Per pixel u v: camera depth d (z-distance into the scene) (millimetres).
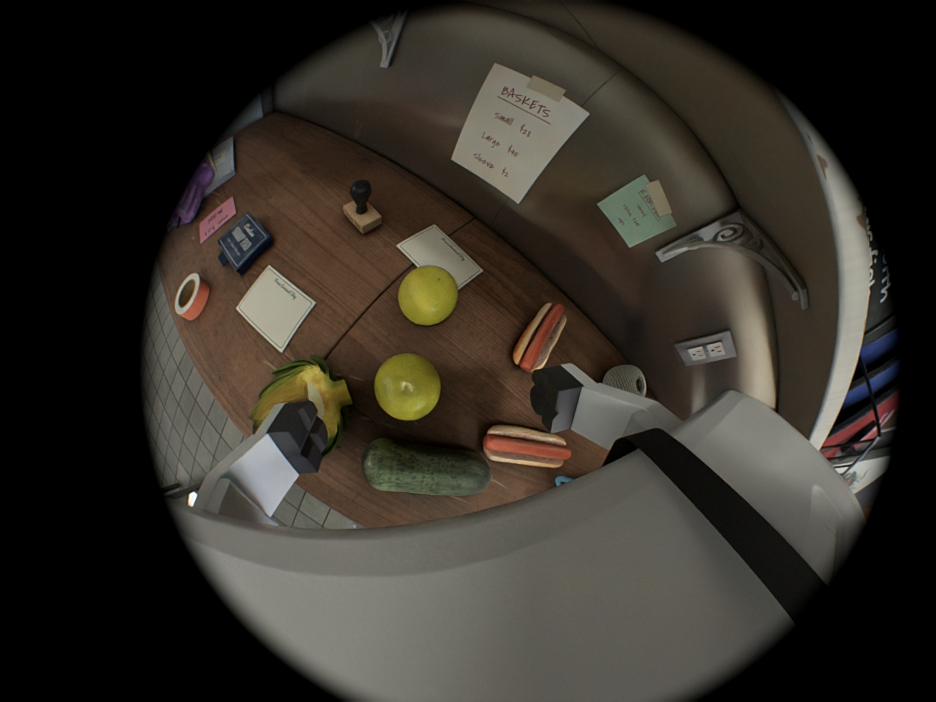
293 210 157
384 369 172
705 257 199
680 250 201
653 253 241
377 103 133
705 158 104
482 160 221
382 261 233
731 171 77
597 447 366
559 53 61
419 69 86
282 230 150
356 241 215
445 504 225
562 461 283
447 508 225
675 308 290
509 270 334
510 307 322
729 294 212
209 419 333
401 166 258
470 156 219
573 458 334
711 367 332
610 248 271
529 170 216
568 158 185
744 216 112
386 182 242
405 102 139
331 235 195
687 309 278
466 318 284
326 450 148
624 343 420
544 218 278
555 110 131
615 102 100
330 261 195
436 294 199
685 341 325
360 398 201
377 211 233
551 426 68
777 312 149
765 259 86
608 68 65
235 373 112
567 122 141
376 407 209
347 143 196
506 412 290
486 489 255
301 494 603
